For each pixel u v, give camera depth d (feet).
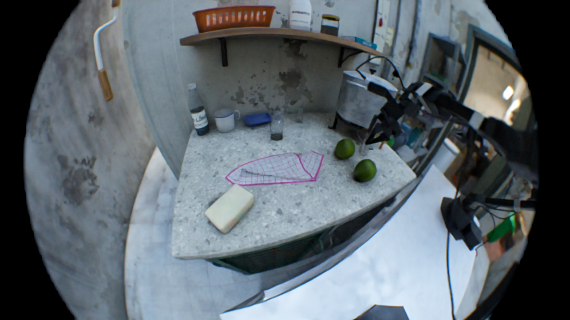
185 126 1.990
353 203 1.233
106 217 2.028
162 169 5.020
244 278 2.747
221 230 0.929
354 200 1.257
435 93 0.542
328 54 1.869
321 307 0.621
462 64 1.448
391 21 1.429
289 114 2.422
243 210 1.073
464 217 0.699
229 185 1.332
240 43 1.463
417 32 1.445
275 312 0.603
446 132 3.356
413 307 0.437
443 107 0.459
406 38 1.701
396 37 1.648
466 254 0.523
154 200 3.942
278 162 1.550
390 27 1.534
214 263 1.162
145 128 5.098
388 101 0.927
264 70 1.835
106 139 2.472
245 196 1.108
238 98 2.013
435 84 2.924
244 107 2.146
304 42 1.663
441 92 0.469
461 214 0.748
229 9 0.783
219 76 1.689
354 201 1.249
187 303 1.973
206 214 0.968
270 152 1.692
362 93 1.404
